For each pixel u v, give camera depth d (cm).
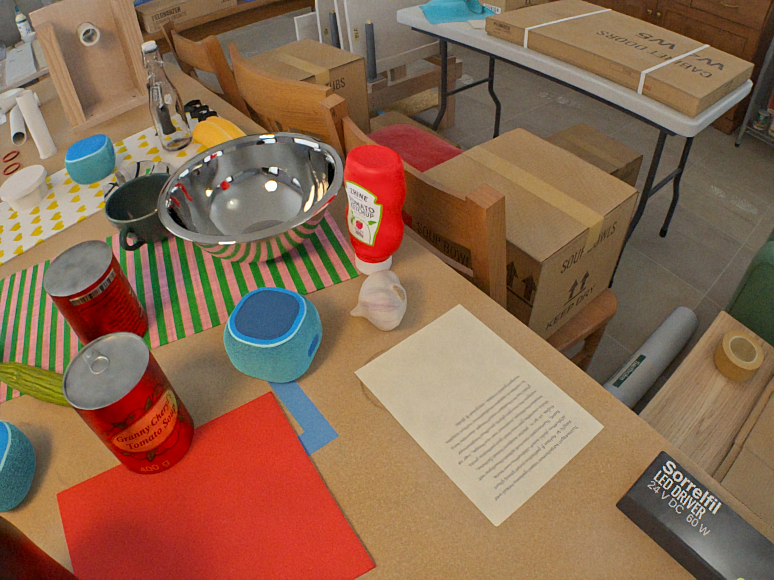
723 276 170.5
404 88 217.9
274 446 45.7
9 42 533.0
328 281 61.0
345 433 46.8
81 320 49.2
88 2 91.5
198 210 66.1
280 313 49.6
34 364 54.2
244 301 51.0
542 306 89.8
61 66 89.1
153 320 58.3
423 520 40.3
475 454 44.2
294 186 70.3
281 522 40.4
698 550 32.2
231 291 60.9
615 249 100.3
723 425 85.4
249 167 70.3
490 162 100.2
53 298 47.2
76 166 78.1
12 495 39.1
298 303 50.4
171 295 61.1
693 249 182.1
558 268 84.6
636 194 91.7
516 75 303.7
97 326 50.4
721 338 100.4
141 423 39.5
